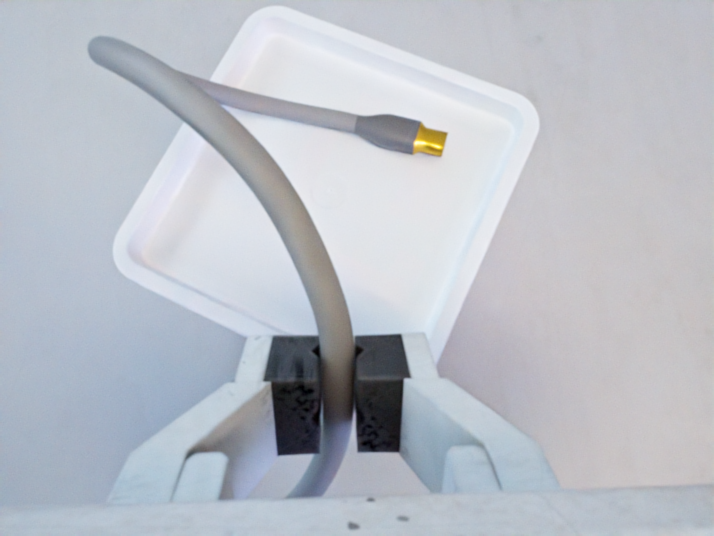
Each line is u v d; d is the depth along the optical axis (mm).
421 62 174
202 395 223
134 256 165
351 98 180
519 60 254
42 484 217
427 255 165
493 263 230
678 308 220
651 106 244
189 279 168
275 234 169
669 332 218
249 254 168
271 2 271
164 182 169
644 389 213
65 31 274
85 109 261
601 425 210
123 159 253
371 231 167
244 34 180
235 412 75
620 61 251
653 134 240
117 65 90
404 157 173
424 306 161
